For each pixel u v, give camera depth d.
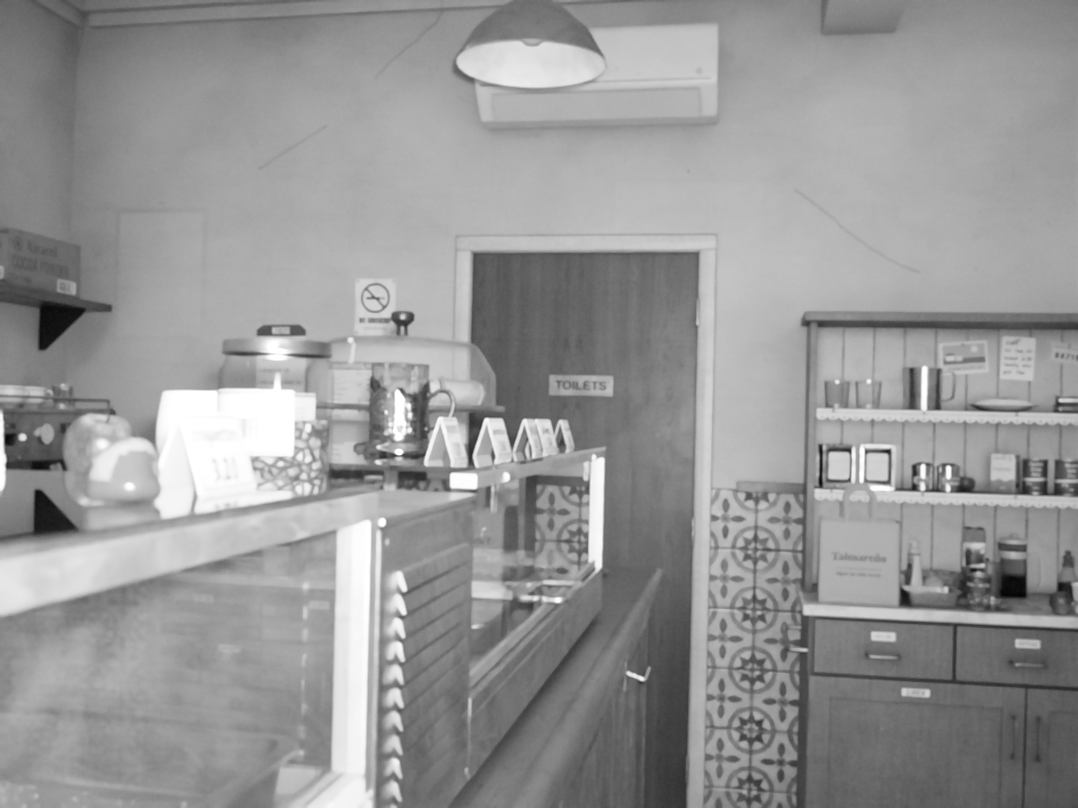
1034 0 3.538
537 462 1.280
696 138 3.729
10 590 0.353
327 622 0.729
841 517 3.365
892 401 3.576
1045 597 3.409
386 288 3.917
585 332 3.803
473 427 3.869
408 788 0.774
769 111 3.686
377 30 3.940
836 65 3.649
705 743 3.810
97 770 0.704
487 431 1.280
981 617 3.090
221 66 4.048
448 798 0.905
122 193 4.112
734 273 3.699
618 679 1.892
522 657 1.207
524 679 1.221
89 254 4.132
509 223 3.841
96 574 0.401
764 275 3.681
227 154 4.037
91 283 4.129
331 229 3.959
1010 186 3.543
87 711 0.755
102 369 4.115
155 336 4.077
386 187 3.924
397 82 3.924
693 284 3.739
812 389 3.434
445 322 3.877
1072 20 3.516
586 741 1.500
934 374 3.421
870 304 3.617
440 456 1.136
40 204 3.961
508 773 1.042
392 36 3.930
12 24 3.779
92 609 0.760
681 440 3.738
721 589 3.690
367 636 0.699
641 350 3.767
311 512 0.603
